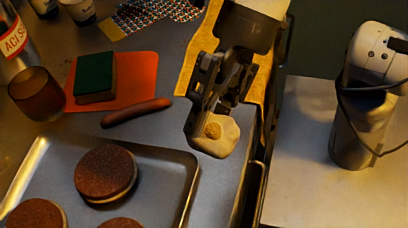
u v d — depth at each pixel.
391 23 1.242
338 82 0.674
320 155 0.830
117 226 0.572
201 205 0.624
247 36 0.465
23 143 0.715
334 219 0.744
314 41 1.368
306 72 1.496
